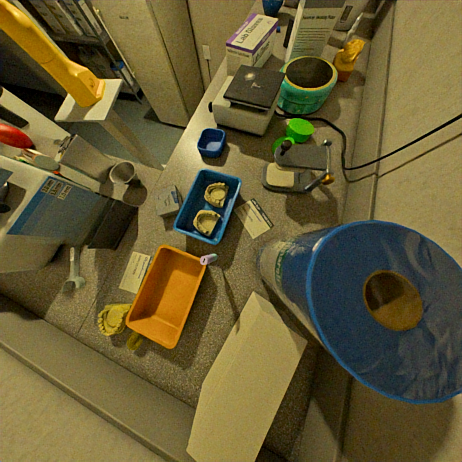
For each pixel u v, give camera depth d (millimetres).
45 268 302
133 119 1639
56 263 303
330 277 80
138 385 225
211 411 159
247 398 160
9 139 350
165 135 1538
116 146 1550
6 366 196
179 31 948
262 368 166
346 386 172
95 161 317
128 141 800
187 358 241
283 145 217
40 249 271
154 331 227
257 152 339
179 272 276
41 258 277
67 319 272
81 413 180
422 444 109
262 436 151
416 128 201
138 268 287
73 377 205
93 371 222
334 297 77
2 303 274
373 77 339
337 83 379
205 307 260
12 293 293
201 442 153
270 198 306
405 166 199
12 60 1417
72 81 514
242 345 174
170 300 264
